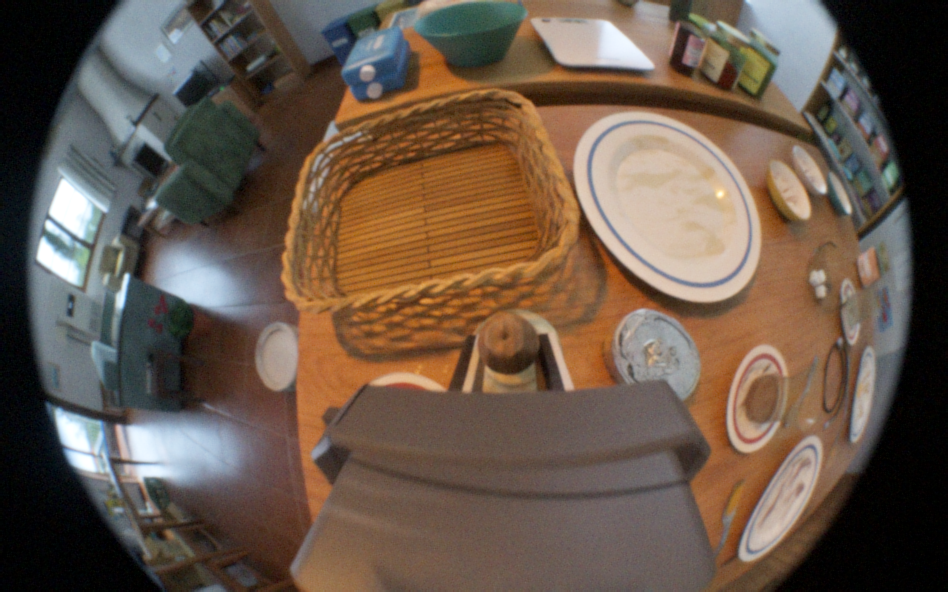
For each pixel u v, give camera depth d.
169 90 1.423
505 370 0.098
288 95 2.028
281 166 1.560
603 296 0.237
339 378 0.252
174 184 0.978
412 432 0.059
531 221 0.266
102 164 1.038
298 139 1.632
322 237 0.278
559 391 0.069
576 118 0.314
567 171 0.288
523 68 0.341
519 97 0.252
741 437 0.144
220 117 1.134
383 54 0.307
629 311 0.228
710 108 0.335
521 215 0.270
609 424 0.054
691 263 0.215
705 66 0.276
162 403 0.866
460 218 0.281
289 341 0.854
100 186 1.070
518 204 0.275
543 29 0.358
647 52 0.333
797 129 0.244
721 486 0.139
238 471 0.891
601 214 0.241
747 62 0.219
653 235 0.242
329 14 1.582
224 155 1.238
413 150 0.312
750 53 0.197
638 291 0.232
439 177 0.304
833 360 0.121
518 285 0.255
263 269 1.272
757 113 0.271
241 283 1.279
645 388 0.063
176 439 1.000
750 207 0.210
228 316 1.224
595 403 0.062
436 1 0.381
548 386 0.089
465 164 0.304
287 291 0.219
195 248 1.542
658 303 0.224
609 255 0.249
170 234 1.805
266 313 1.173
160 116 1.537
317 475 0.217
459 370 0.102
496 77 0.340
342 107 0.382
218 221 1.556
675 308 0.219
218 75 1.690
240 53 1.566
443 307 0.260
